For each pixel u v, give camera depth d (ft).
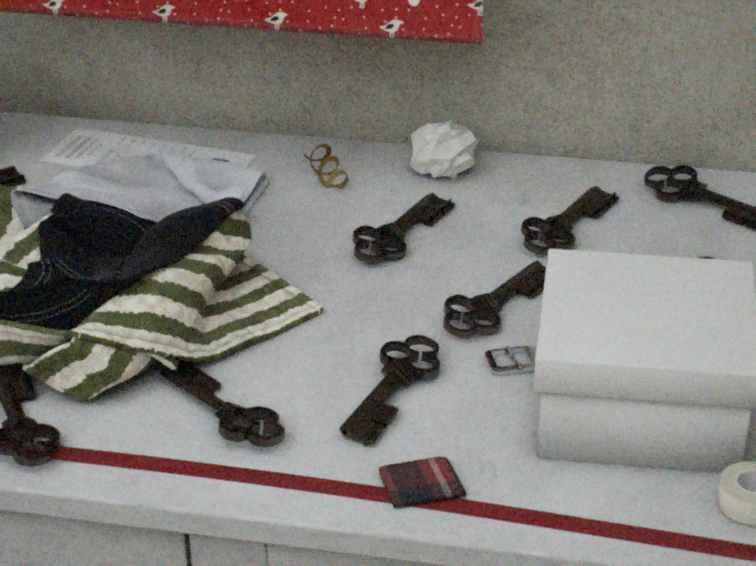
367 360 4.137
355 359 4.142
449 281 4.461
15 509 3.739
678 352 3.648
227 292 4.388
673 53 4.923
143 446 3.840
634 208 4.802
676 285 3.891
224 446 3.837
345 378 4.070
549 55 5.005
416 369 4.033
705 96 4.973
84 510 3.698
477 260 4.555
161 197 4.681
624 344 3.678
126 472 3.756
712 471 3.734
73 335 3.910
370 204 4.838
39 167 5.061
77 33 5.288
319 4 4.593
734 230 4.685
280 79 5.227
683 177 4.965
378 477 3.732
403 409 3.956
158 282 4.082
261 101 5.281
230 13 4.662
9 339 4.014
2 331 4.005
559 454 3.772
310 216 4.779
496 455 3.797
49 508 3.716
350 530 3.578
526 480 3.717
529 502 3.650
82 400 4.001
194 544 3.738
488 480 3.718
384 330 4.255
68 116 5.452
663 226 4.709
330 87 5.207
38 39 5.327
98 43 5.291
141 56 5.284
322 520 3.604
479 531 3.567
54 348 3.925
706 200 4.839
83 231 4.420
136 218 4.441
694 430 3.684
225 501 3.663
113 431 3.891
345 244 4.638
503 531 3.566
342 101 5.224
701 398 3.621
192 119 5.365
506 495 3.672
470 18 4.526
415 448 3.823
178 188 4.905
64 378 3.954
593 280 3.914
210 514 3.632
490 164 5.050
